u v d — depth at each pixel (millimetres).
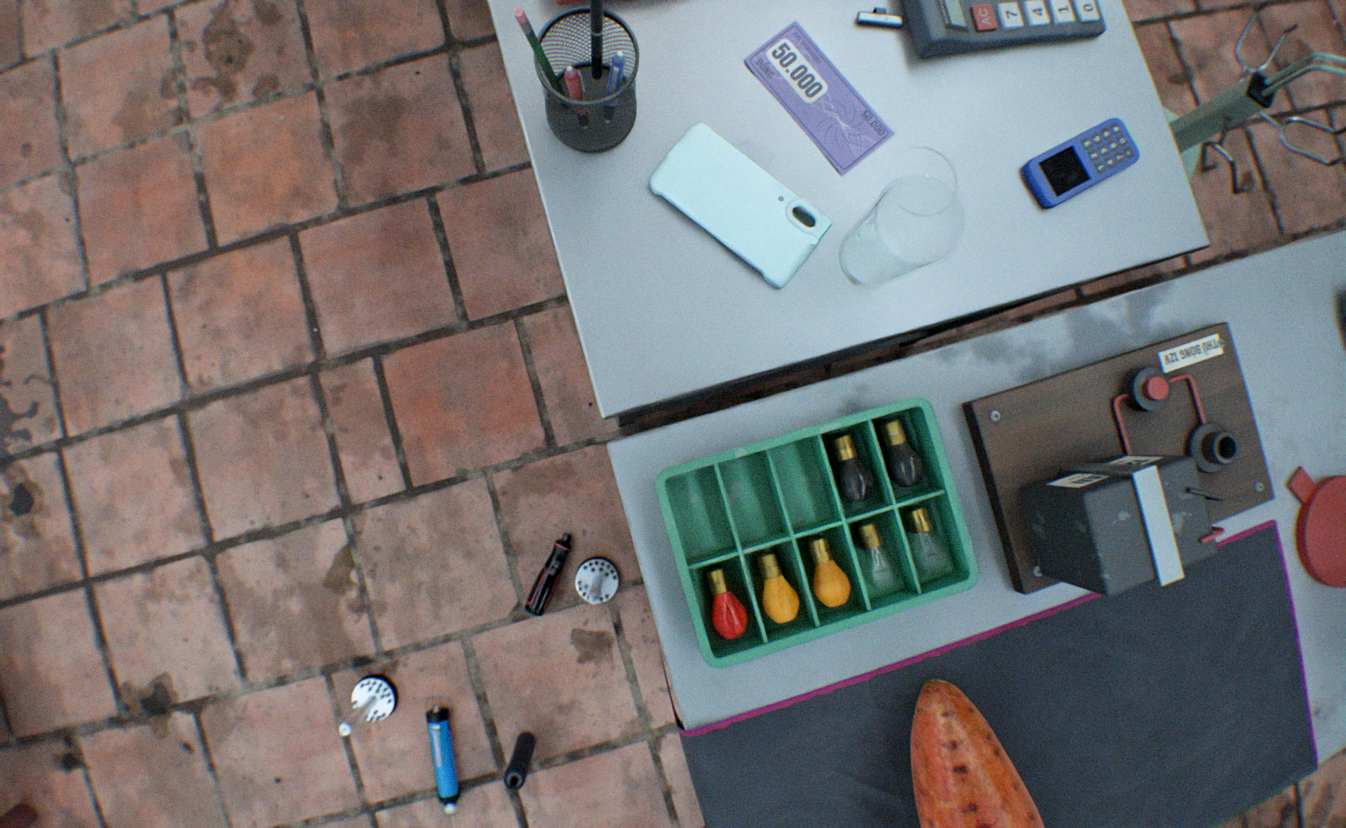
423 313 1398
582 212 652
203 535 1347
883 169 668
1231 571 561
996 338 568
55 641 1316
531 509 1379
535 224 1421
